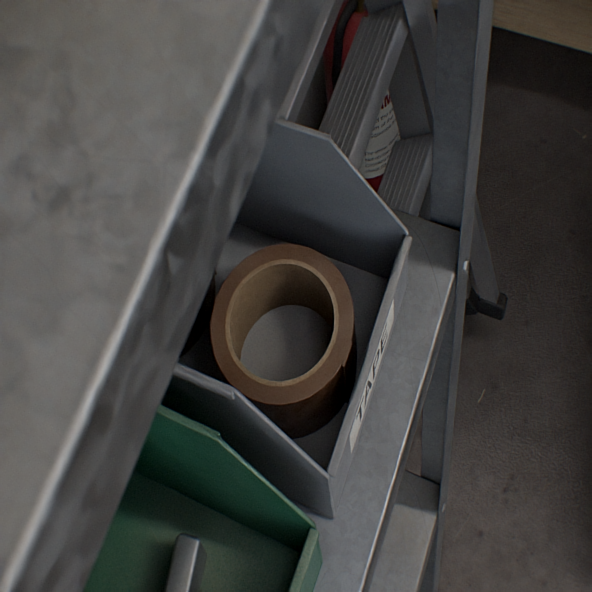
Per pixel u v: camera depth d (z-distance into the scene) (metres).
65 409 0.172
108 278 0.183
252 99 0.214
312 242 0.696
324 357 0.613
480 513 1.645
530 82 2.037
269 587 0.602
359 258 0.684
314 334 0.676
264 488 0.541
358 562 0.606
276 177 0.653
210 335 0.685
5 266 0.187
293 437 0.641
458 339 0.797
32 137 0.201
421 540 1.061
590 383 1.726
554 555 1.600
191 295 0.206
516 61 2.066
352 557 0.608
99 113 0.202
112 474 0.188
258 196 0.682
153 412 0.201
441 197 0.688
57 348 0.178
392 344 0.670
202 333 0.686
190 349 0.682
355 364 0.651
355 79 1.220
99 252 0.186
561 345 1.764
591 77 2.024
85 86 0.205
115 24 0.212
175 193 0.191
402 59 1.326
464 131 0.624
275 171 0.648
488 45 0.554
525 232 1.878
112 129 0.199
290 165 0.634
